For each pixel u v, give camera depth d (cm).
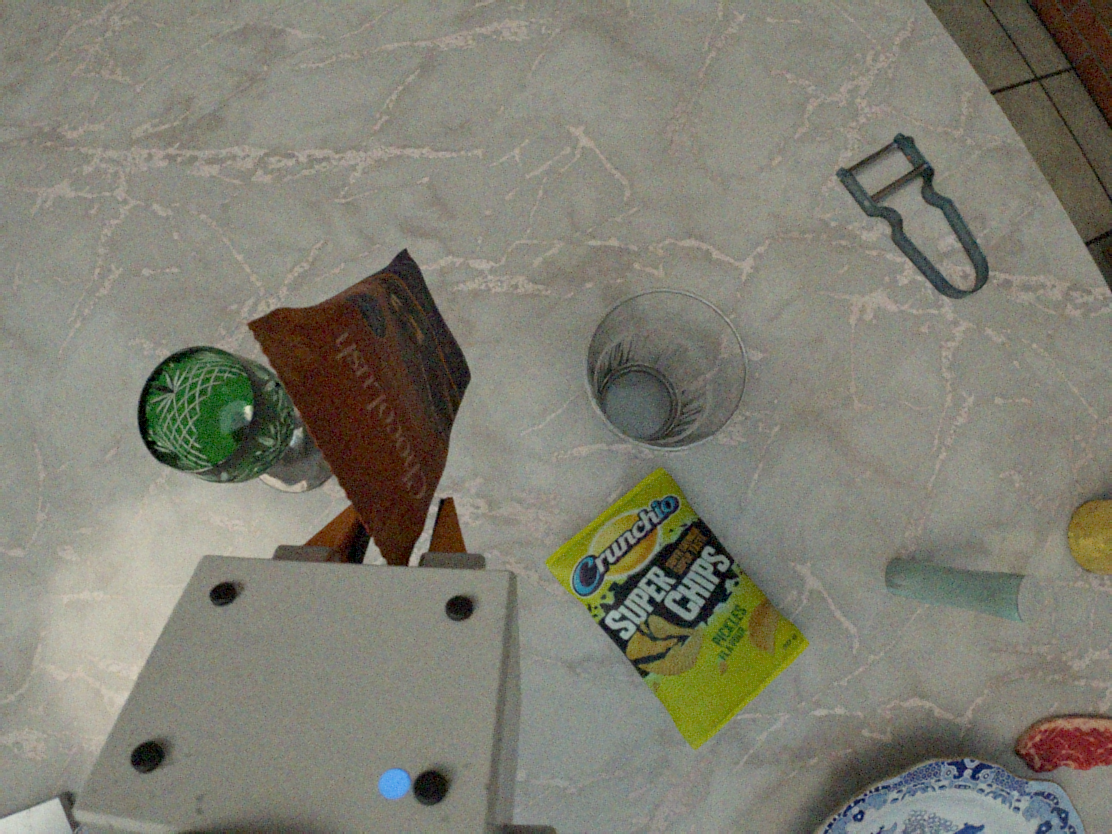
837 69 53.2
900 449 47.2
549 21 53.5
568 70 52.6
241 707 12.1
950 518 46.3
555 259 49.5
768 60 53.2
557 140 51.4
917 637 44.8
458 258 49.5
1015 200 51.3
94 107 51.8
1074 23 141.3
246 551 45.3
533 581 45.3
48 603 44.3
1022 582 30.9
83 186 50.4
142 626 44.2
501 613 14.1
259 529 45.6
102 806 10.2
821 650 44.6
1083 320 49.4
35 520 45.4
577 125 51.7
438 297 48.9
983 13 149.8
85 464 46.2
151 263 49.2
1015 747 43.2
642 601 41.5
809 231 50.3
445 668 13.0
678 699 40.3
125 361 47.7
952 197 51.2
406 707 12.3
